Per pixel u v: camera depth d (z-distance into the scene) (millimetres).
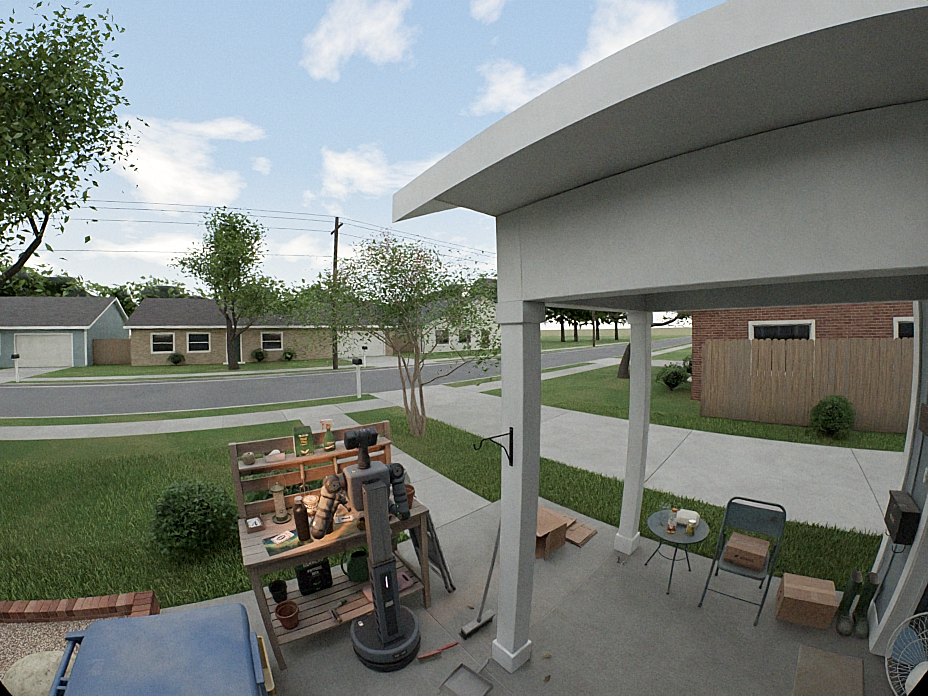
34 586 1023
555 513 3208
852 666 647
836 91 416
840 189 517
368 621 1622
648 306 2423
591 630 1659
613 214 1075
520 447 1444
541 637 1659
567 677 1318
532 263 1380
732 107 600
